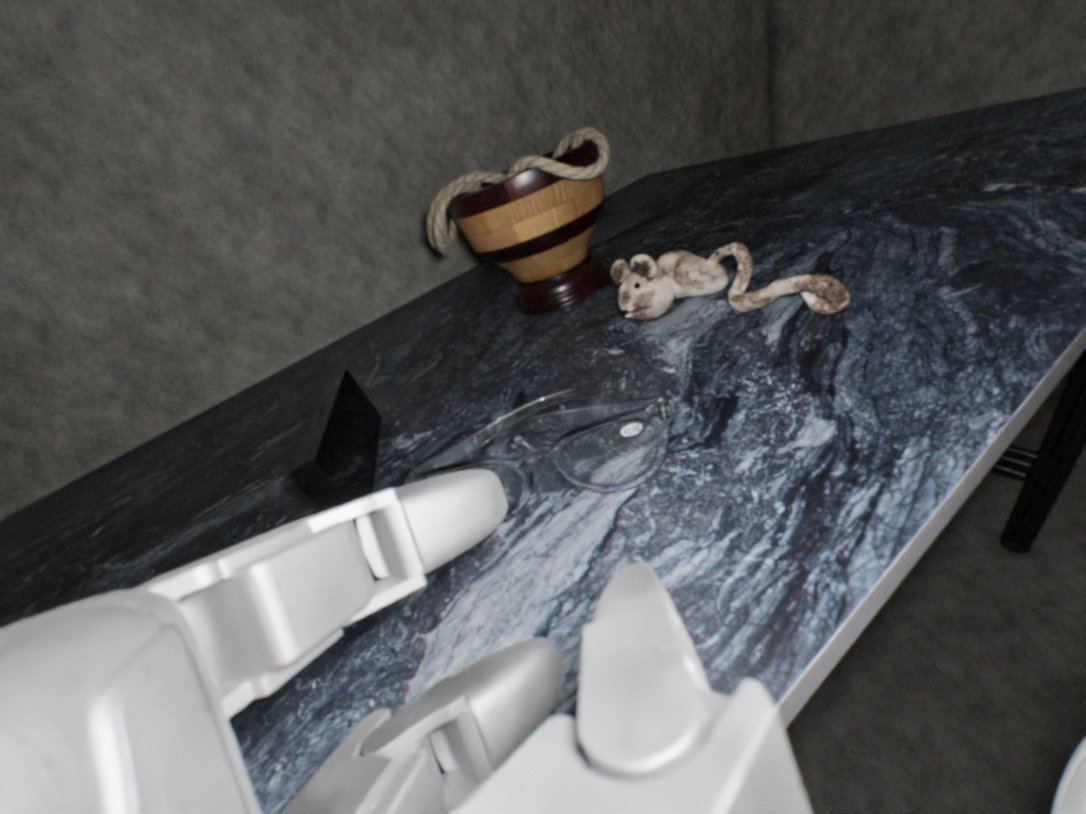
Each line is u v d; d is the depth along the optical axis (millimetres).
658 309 358
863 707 670
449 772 113
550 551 212
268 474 404
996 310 236
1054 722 589
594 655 58
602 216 799
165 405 715
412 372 488
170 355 696
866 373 233
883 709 660
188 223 653
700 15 978
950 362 218
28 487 662
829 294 273
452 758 113
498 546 227
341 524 92
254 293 725
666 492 216
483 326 530
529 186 385
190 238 660
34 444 649
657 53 955
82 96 558
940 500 165
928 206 365
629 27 902
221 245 682
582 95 900
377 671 192
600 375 333
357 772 92
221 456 489
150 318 668
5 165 545
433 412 385
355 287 802
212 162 643
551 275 473
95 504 511
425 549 106
